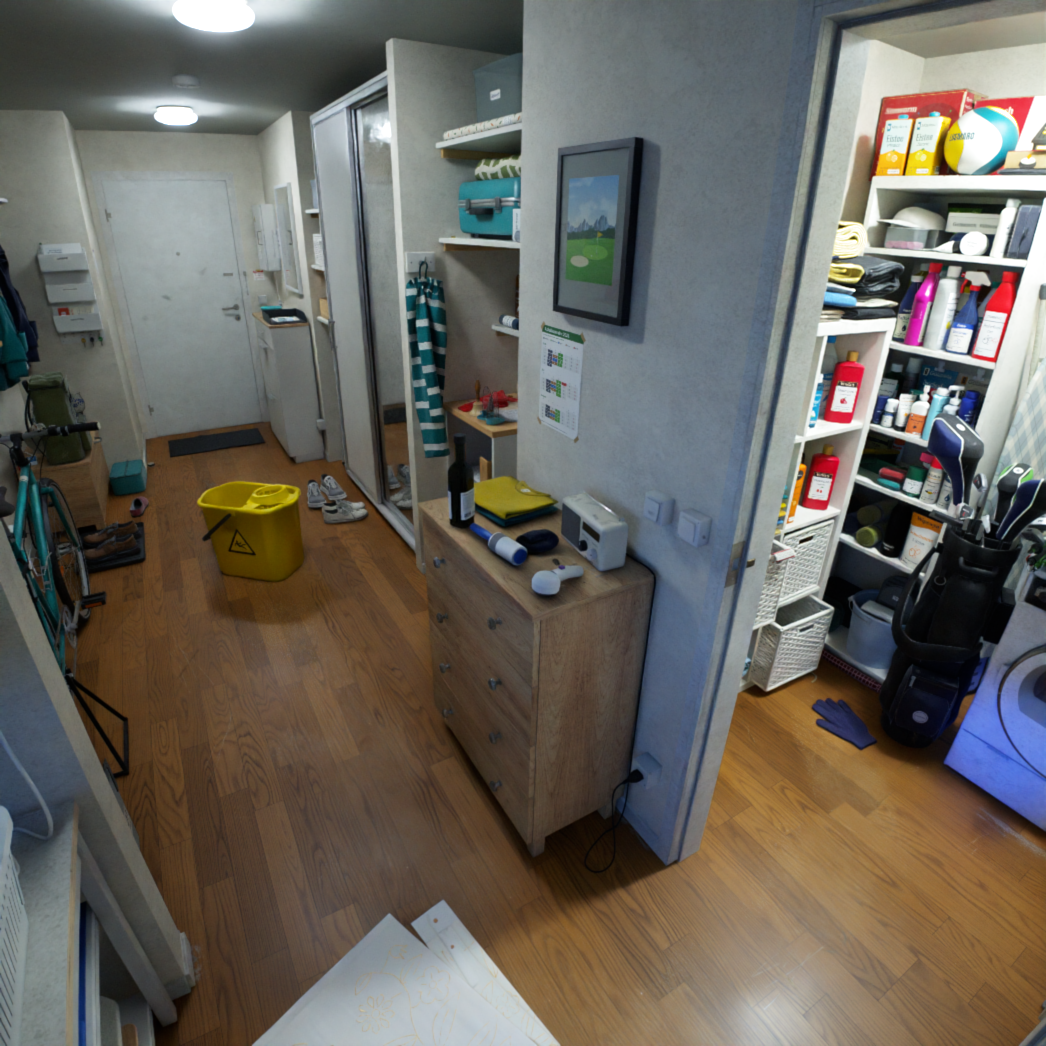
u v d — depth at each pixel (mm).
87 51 2256
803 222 1041
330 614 2930
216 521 3058
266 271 5187
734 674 1510
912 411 2178
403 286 2657
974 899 1678
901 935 1593
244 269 5082
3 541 965
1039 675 1805
